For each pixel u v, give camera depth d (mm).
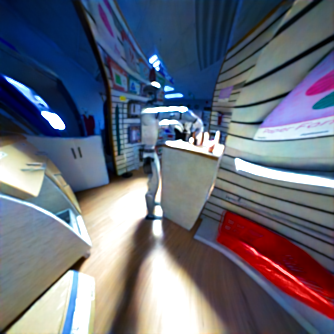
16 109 1784
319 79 369
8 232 343
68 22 2038
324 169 451
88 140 1123
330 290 506
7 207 318
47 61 2436
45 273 471
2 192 308
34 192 345
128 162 2015
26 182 354
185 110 410
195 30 1666
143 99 1682
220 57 2033
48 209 641
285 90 425
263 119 467
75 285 413
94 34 980
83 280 461
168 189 886
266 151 500
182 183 764
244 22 1789
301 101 382
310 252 599
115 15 1088
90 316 460
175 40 1818
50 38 2438
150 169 727
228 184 746
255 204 633
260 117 470
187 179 721
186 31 1736
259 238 665
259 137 456
